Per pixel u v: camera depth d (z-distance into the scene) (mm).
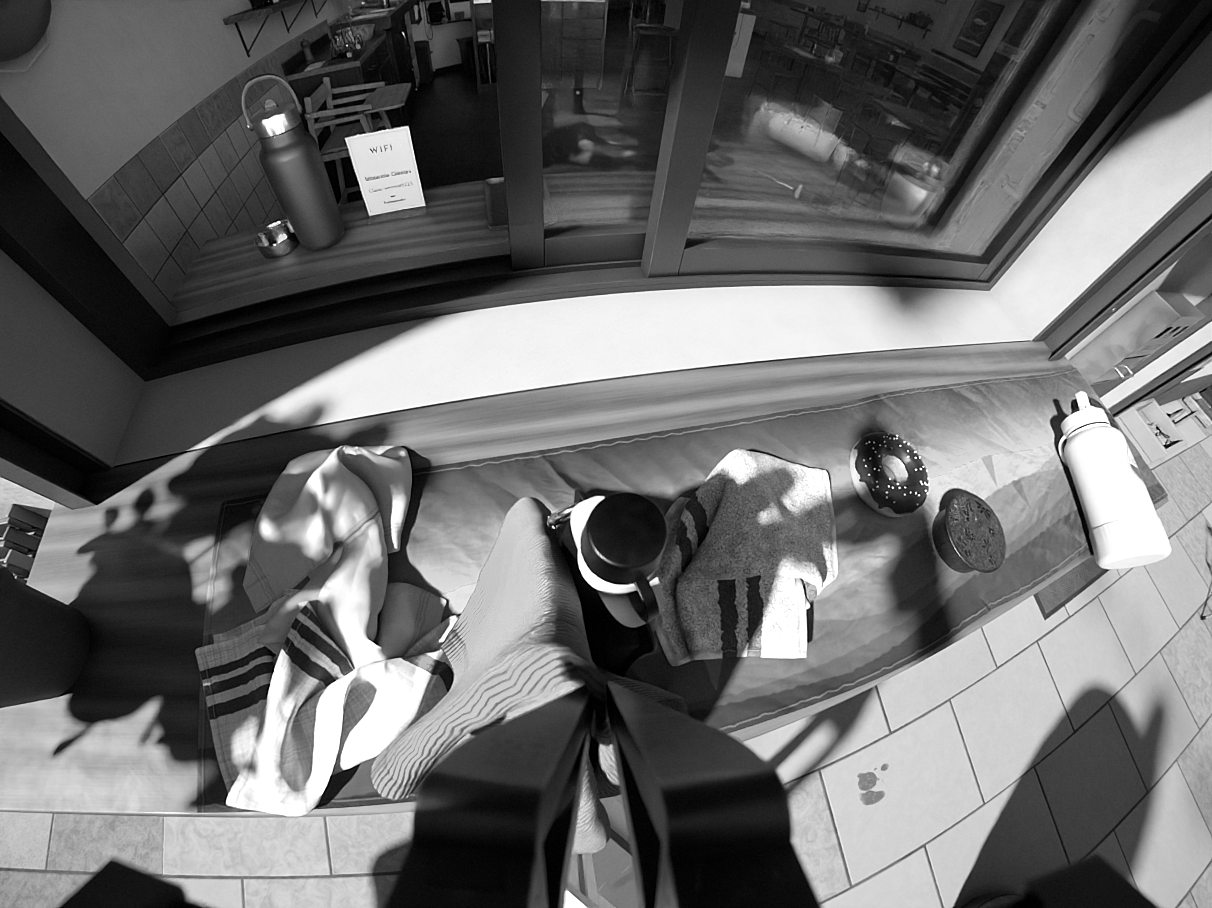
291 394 466
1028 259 612
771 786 52
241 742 267
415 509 405
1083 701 1117
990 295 706
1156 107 341
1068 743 1041
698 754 65
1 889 594
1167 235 397
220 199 1274
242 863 799
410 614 344
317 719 278
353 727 279
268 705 273
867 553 406
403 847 900
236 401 456
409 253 611
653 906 61
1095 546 397
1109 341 677
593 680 115
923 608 375
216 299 554
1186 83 300
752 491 377
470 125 3213
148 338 448
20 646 215
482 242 629
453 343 517
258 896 761
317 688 296
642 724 83
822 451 468
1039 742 1054
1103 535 384
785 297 607
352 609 307
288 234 642
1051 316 593
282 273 586
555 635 141
